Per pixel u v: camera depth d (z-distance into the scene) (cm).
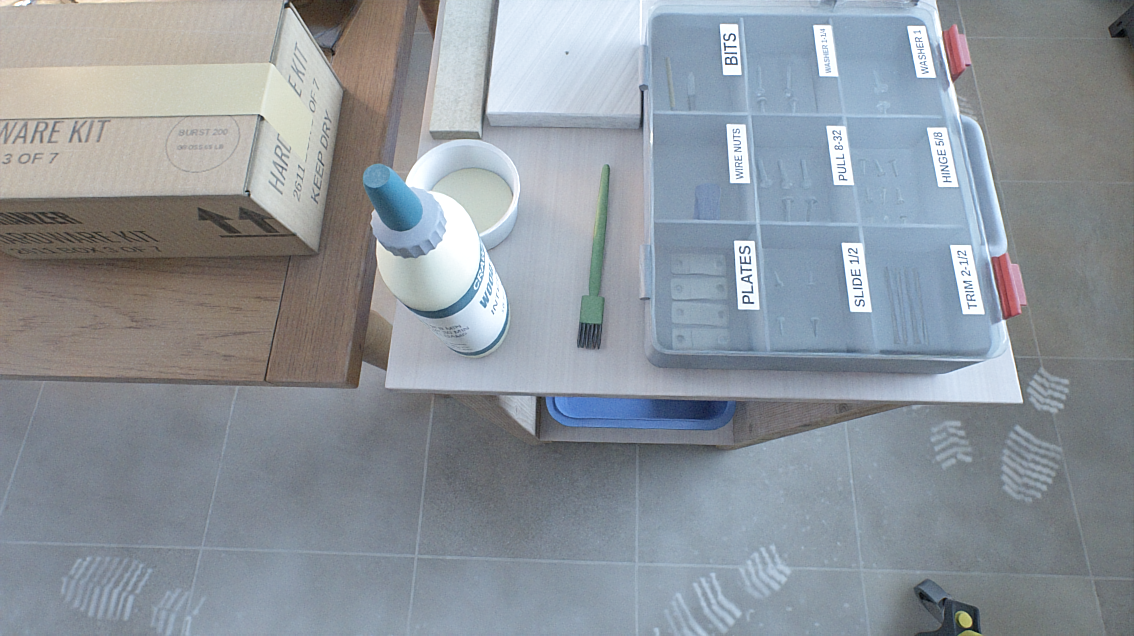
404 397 121.3
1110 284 126.1
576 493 114.5
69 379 47.4
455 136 47.1
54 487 116.9
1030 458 114.7
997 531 110.6
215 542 112.8
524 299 42.9
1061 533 110.2
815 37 42.4
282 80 43.4
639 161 46.5
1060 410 117.6
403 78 57.0
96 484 116.9
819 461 115.4
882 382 40.4
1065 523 110.8
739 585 108.5
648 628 106.5
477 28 49.7
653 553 110.6
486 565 110.6
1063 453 115.0
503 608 108.1
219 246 46.8
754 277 36.5
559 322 42.3
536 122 47.0
